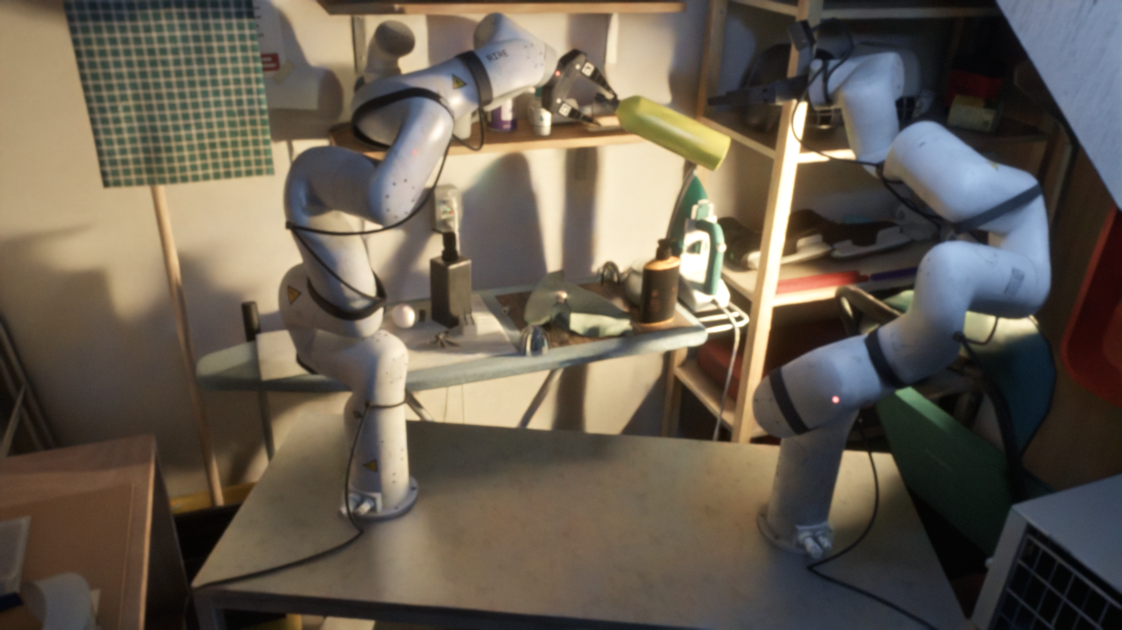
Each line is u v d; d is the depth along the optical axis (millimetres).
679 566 1293
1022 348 1405
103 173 1421
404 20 1713
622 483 1469
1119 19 1052
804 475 1281
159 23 1354
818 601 1240
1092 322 2025
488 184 1941
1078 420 2189
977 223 1034
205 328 1841
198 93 1418
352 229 1152
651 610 1212
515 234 2024
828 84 1311
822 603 1237
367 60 1595
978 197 1023
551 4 1620
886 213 2445
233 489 1982
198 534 1729
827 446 1255
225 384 1456
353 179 1069
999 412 1312
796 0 1750
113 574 1004
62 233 1651
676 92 2017
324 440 1547
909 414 1646
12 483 1150
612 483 1468
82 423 1833
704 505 1425
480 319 1677
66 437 1833
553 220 2046
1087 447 2175
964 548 2185
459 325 1628
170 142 1434
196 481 1997
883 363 1093
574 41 1867
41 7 1478
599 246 2128
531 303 1724
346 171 1078
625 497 1436
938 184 1049
